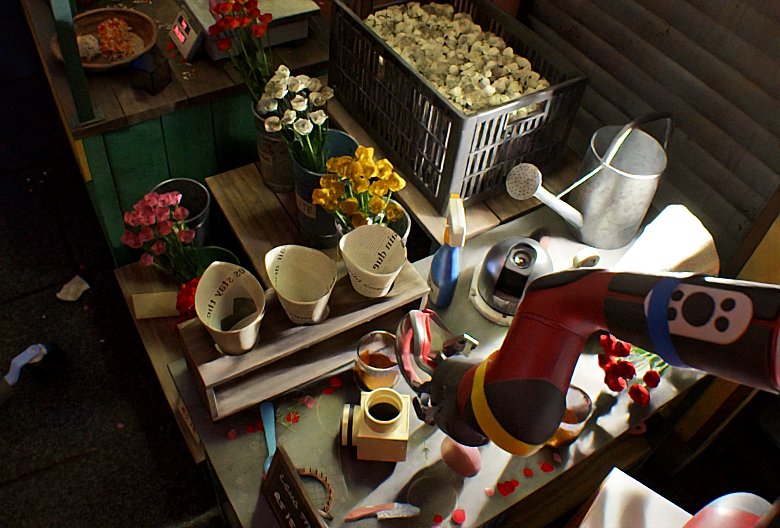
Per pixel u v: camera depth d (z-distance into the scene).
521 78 1.573
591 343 1.314
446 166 1.462
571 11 1.919
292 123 1.419
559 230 1.527
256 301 1.113
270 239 1.795
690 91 1.643
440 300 1.336
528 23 2.094
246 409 1.164
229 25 1.579
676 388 1.247
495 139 1.466
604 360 1.210
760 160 1.530
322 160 1.584
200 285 1.072
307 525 0.945
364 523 1.041
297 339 1.125
